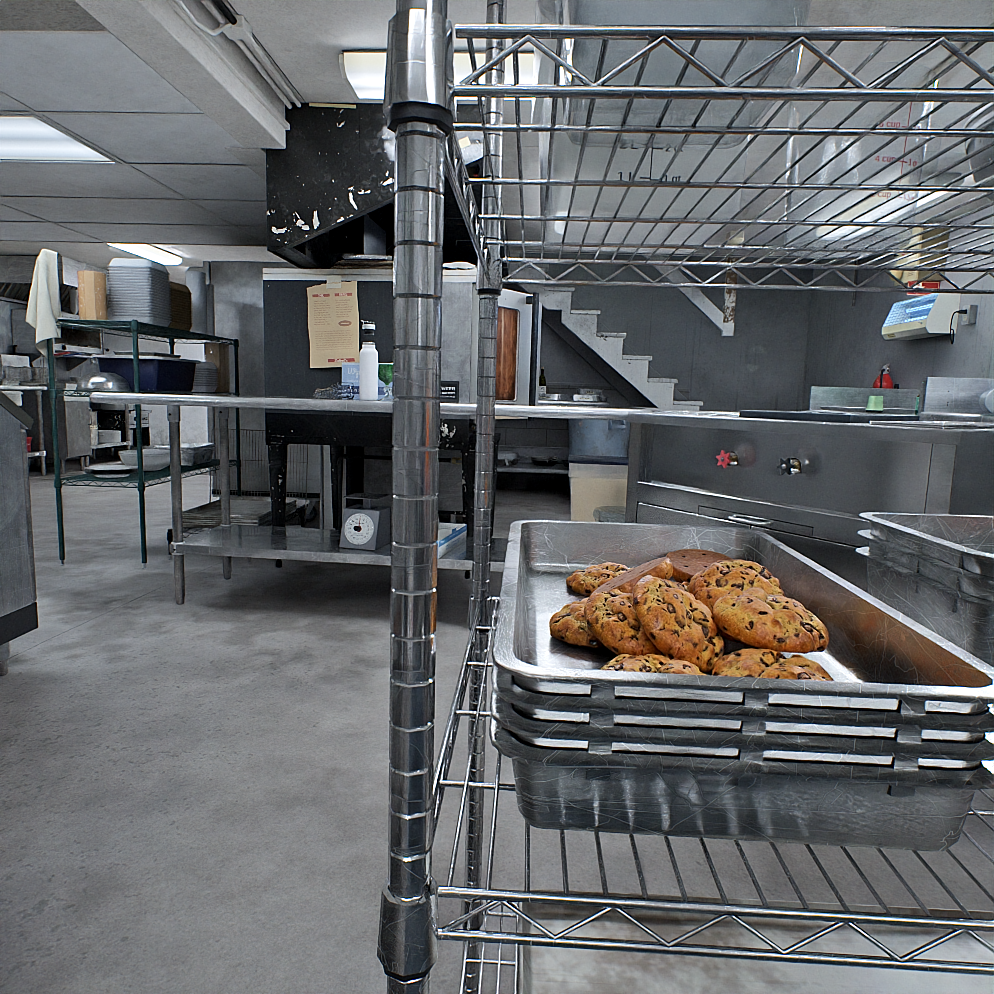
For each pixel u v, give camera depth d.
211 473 4.934
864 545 1.654
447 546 2.956
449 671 2.386
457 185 0.499
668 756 0.430
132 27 2.000
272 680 2.271
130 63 2.232
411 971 0.393
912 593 0.785
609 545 0.917
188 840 1.461
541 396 6.446
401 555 0.367
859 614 0.601
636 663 0.530
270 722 1.986
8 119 2.748
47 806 1.563
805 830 0.439
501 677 0.454
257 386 4.831
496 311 0.924
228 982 1.116
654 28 0.334
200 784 1.667
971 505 1.544
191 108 2.581
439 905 1.297
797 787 0.431
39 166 3.336
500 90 0.341
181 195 3.756
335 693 2.187
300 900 1.299
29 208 4.158
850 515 1.709
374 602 3.138
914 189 0.555
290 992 1.101
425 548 0.367
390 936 0.393
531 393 3.678
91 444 7.716
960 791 0.426
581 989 0.828
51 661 2.371
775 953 0.397
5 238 5.061
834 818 0.436
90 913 1.252
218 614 2.910
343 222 3.046
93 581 3.337
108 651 2.474
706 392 6.894
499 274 0.913
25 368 7.306
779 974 0.859
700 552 0.896
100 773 1.701
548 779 0.439
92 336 8.229
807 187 0.559
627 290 6.800
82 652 2.458
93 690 2.158
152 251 6.123
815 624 0.578
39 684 2.189
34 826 1.492
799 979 0.852
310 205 3.013
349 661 2.448
